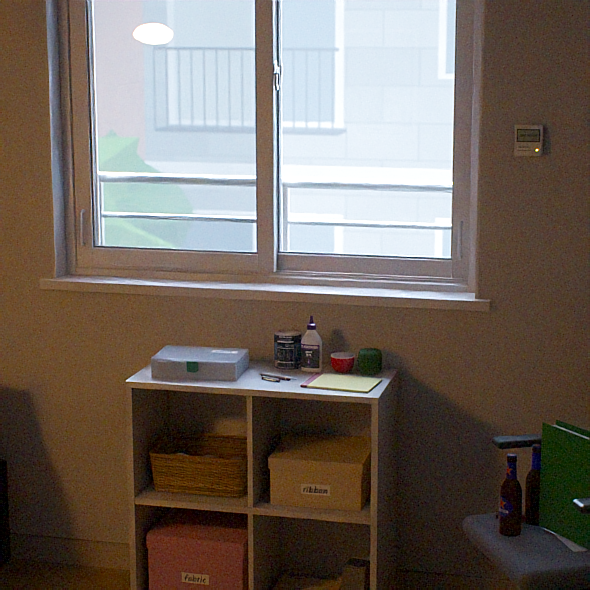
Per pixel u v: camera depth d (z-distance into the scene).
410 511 4.557
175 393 4.657
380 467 4.225
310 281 4.583
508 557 3.786
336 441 4.460
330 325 4.501
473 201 4.405
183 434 4.626
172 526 4.519
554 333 4.333
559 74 4.180
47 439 4.824
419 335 4.437
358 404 4.511
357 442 4.449
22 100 4.606
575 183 4.230
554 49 4.169
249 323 4.566
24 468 4.867
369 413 4.508
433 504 4.534
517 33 4.186
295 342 4.429
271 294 4.503
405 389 4.482
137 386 4.316
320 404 4.542
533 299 4.328
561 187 4.242
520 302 4.339
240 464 4.354
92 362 4.727
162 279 4.684
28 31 4.555
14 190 4.675
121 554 4.828
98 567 4.856
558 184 4.243
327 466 4.265
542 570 3.692
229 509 4.324
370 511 4.273
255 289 4.518
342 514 4.248
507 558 3.786
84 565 4.871
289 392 4.200
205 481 4.389
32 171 4.646
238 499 4.378
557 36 4.160
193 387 4.272
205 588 4.441
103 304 4.677
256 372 4.420
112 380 4.722
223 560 4.406
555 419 4.384
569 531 3.875
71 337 4.728
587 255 4.263
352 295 4.440
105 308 4.678
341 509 4.287
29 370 4.790
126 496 4.793
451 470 4.497
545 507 3.954
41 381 4.787
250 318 4.562
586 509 3.580
